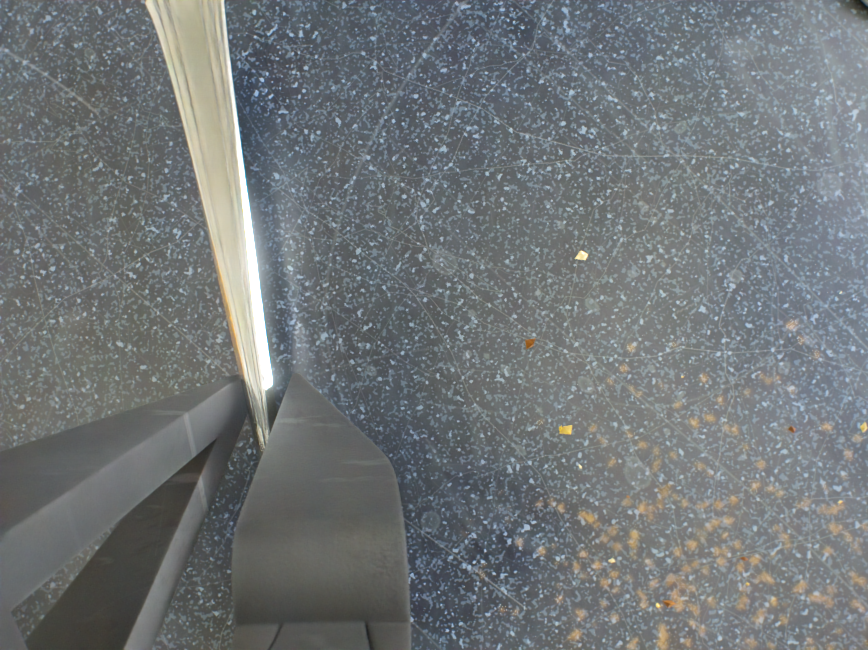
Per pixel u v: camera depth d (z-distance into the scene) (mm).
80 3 158
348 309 151
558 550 146
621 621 145
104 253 155
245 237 137
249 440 151
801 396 146
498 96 152
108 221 155
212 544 150
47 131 157
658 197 149
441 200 152
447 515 148
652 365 147
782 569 144
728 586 144
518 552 147
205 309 153
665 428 147
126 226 155
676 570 145
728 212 148
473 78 153
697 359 147
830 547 144
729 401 146
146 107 156
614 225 149
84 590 105
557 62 152
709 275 148
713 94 150
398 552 70
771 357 146
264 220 153
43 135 157
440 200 152
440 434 149
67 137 157
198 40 139
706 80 150
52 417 154
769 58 150
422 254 151
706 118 150
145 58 157
